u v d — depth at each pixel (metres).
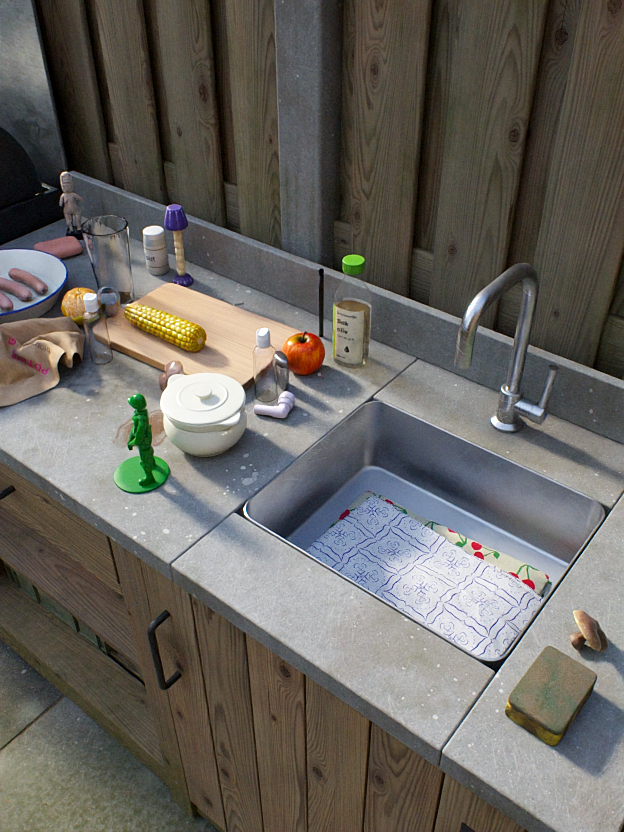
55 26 1.731
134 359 1.444
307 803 1.269
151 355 1.422
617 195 1.148
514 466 1.230
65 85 1.811
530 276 1.095
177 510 1.153
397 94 1.290
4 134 1.719
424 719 0.902
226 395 1.220
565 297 1.282
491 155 1.240
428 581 1.179
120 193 1.757
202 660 1.238
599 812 0.822
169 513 1.149
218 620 1.127
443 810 0.989
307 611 1.016
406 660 0.961
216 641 1.168
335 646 0.976
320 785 1.190
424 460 1.352
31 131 1.857
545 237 1.252
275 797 1.336
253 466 1.225
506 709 0.898
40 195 1.833
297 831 1.351
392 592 1.173
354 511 1.307
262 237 1.654
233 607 1.023
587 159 1.149
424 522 1.307
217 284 1.649
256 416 1.318
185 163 1.689
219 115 1.603
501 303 1.385
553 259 1.262
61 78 1.807
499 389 1.362
